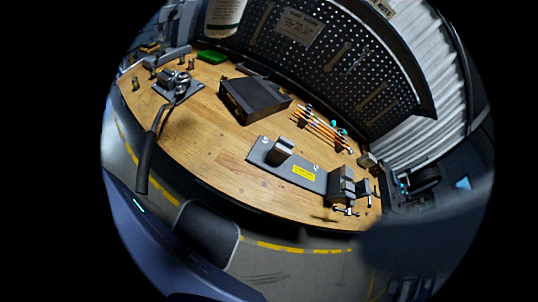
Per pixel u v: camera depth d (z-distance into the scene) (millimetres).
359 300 610
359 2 126
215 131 243
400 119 573
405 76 368
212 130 239
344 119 778
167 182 555
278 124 376
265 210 224
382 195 643
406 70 328
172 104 163
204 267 72
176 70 204
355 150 608
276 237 900
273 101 340
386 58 349
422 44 185
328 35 357
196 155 191
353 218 347
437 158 698
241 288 82
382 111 585
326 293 658
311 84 587
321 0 207
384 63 374
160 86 151
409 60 232
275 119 380
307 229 1101
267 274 632
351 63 440
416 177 984
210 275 65
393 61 343
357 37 324
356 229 327
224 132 257
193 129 207
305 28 347
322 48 418
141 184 55
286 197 267
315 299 568
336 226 294
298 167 317
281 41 417
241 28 348
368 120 666
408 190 1096
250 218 881
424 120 533
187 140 188
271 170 269
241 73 413
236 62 441
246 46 442
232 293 55
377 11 125
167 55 157
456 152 1529
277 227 962
